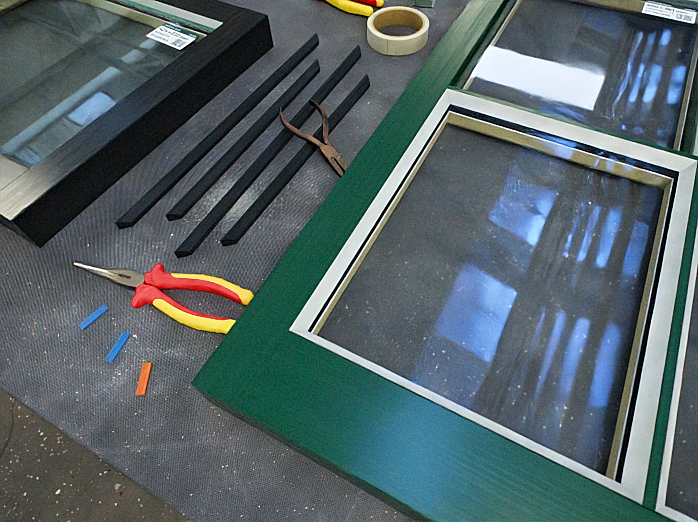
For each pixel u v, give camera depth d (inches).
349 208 17.96
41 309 18.05
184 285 17.93
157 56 25.03
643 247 18.94
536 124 20.89
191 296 18.20
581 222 19.74
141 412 15.70
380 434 13.22
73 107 25.03
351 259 17.18
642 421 13.51
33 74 26.83
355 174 18.97
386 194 18.72
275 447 14.95
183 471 14.62
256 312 15.52
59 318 17.80
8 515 44.17
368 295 18.01
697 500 13.79
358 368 14.33
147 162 22.49
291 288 16.00
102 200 21.17
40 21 30.11
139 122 21.49
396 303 17.78
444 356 16.53
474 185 21.09
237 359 14.59
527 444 13.18
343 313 17.60
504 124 21.16
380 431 13.26
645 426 13.35
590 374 16.02
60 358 16.88
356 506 13.94
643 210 20.02
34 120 24.50
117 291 18.42
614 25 28.09
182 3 27.09
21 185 19.12
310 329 15.64
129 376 16.42
